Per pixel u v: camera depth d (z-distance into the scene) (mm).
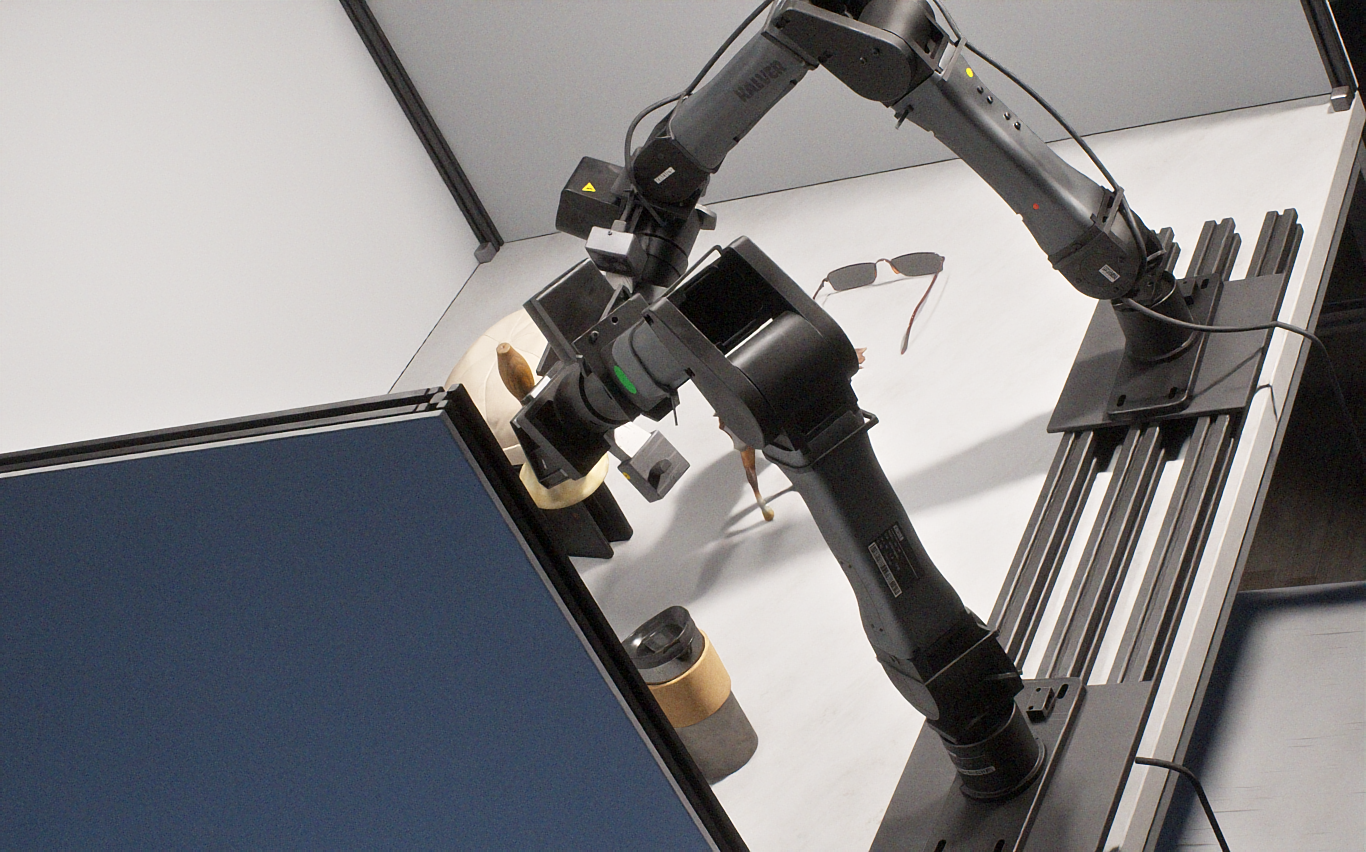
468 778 1332
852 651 2045
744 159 2772
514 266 2942
